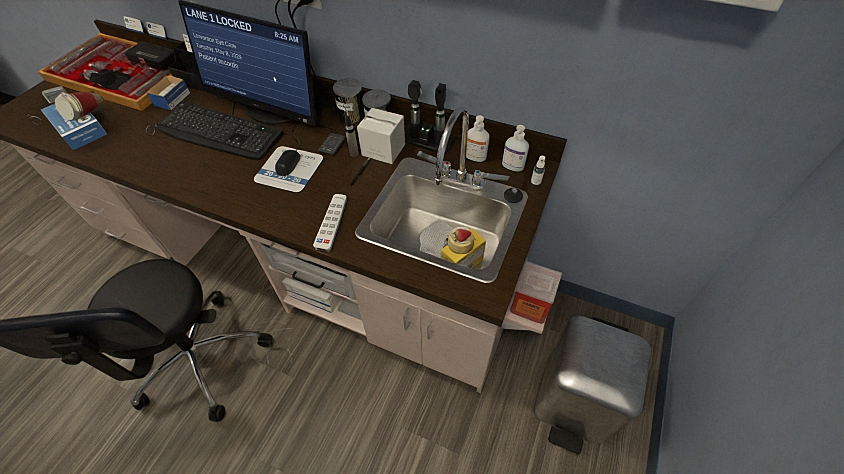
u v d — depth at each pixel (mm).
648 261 1702
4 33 2370
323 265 1452
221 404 1799
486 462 1654
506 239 1314
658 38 1114
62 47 2244
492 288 1218
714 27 1048
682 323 1774
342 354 1915
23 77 2659
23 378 1879
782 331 1094
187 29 1533
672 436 1513
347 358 1904
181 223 2093
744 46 1052
